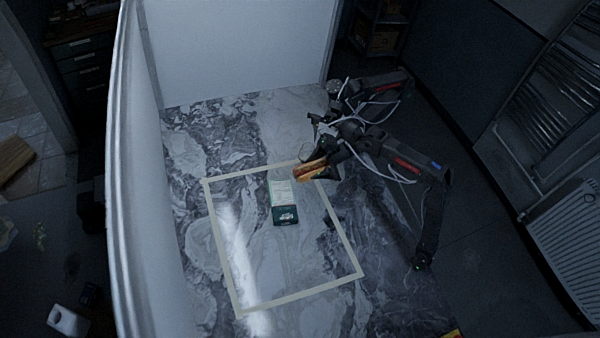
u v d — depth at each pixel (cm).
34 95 170.4
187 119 141.5
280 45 137.5
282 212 114.5
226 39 125.9
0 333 73.6
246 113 146.6
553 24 156.4
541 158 179.6
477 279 194.1
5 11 129.9
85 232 95.9
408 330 97.2
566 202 162.8
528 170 200.8
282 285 103.4
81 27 171.8
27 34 150.5
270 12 121.7
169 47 119.3
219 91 147.9
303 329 95.6
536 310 181.8
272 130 141.9
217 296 99.1
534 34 169.1
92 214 95.3
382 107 123.6
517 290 190.3
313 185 127.1
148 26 107.9
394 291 105.0
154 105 126.5
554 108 161.6
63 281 85.7
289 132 142.1
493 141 229.1
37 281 84.1
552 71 157.0
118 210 37.7
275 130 142.1
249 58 138.1
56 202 101.1
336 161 100.6
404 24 294.1
